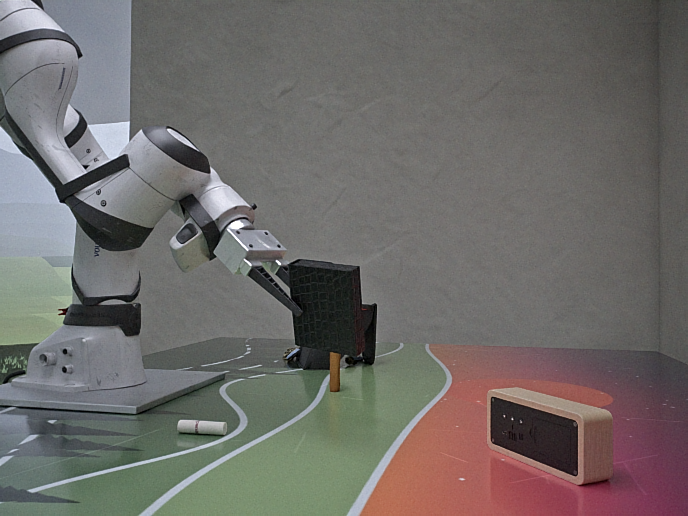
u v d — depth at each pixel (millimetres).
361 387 1115
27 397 946
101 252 1023
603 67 2330
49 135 820
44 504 544
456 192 2426
